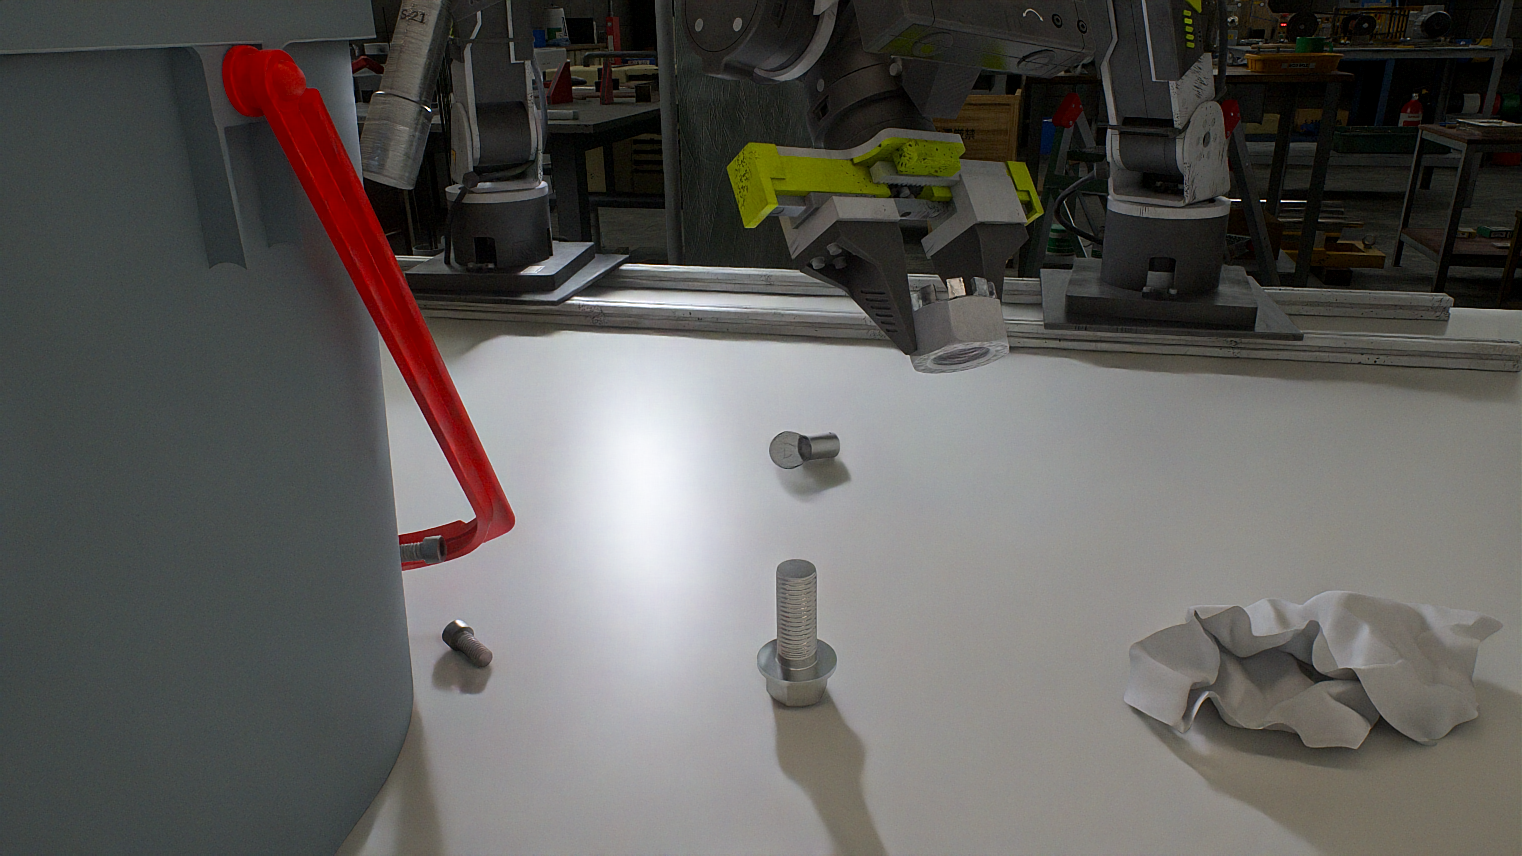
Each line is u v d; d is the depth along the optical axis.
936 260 0.536
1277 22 6.908
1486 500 0.557
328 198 0.267
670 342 0.858
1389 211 5.390
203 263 0.247
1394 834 0.333
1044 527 0.537
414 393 0.339
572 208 2.112
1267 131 7.284
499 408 0.718
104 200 0.216
